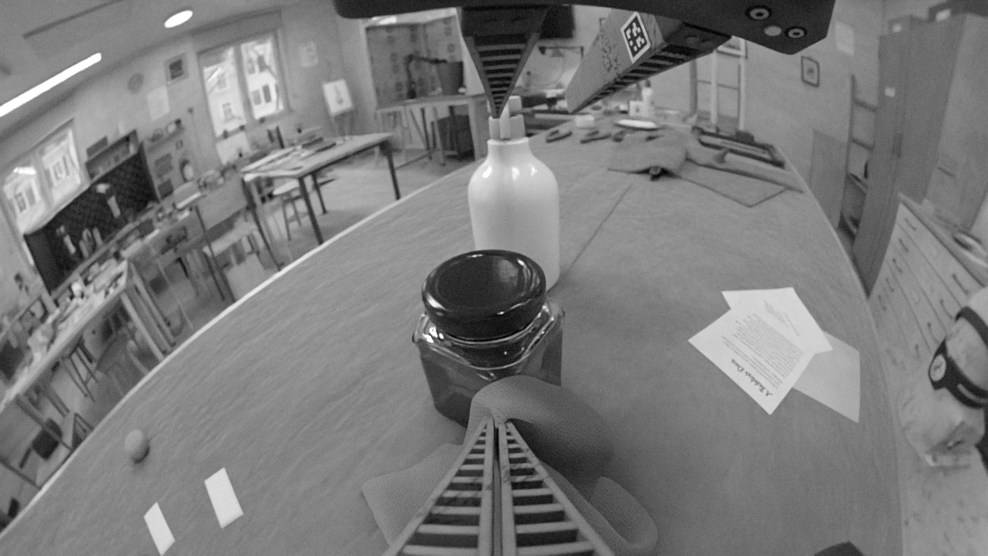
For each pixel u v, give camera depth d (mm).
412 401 254
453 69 2535
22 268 1303
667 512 157
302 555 155
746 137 816
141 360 1741
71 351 1172
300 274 435
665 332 274
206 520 163
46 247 1371
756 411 192
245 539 158
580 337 286
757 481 151
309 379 281
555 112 1504
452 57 3179
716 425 194
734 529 132
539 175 277
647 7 53
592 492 173
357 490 196
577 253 390
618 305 311
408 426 236
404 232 488
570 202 506
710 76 2346
